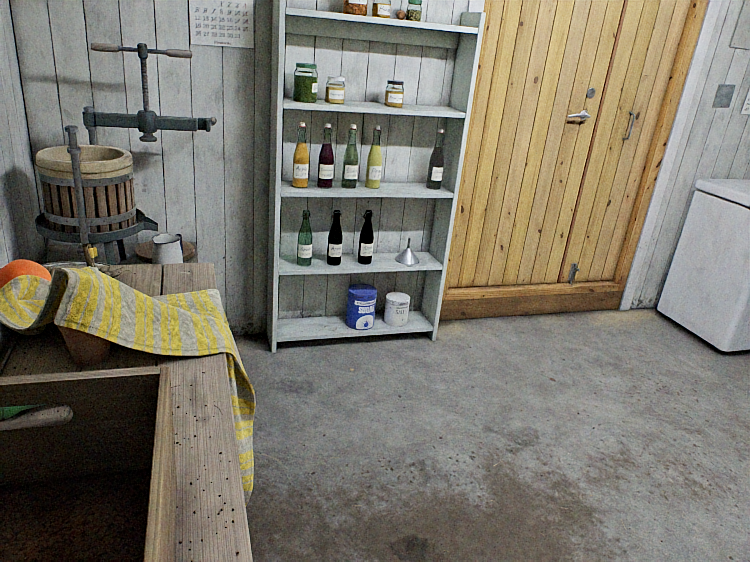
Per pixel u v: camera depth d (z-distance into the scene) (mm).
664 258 3461
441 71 2584
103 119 2083
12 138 1997
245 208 2577
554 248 3248
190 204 2498
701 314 3172
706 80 3025
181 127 2151
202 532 714
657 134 3097
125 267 1406
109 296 992
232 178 2506
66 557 608
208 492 774
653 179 3190
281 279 2772
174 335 1069
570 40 2760
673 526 1937
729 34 2950
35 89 2153
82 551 616
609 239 3340
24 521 651
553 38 2730
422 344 2911
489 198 2988
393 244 2875
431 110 2464
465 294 3133
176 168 2419
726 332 3028
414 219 2852
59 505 679
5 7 1975
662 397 2665
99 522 649
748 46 3003
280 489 1927
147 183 2410
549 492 2031
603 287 3411
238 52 2307
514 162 2945
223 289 2705
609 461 2214
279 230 2667
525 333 3125
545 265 3279
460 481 2040
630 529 1907
